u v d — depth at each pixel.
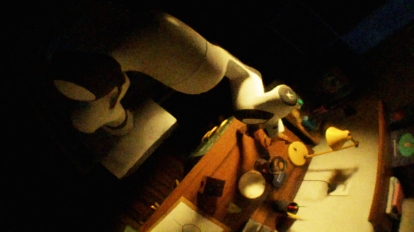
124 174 0.620
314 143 1.004
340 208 0.480
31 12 1.058
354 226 0.366
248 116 0.426
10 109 0.694
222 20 2.345
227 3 2.654
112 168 0.598
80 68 0.151
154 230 0.430
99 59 0.164
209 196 0.587
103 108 0.409
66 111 0.993
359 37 2.104
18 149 0.633
